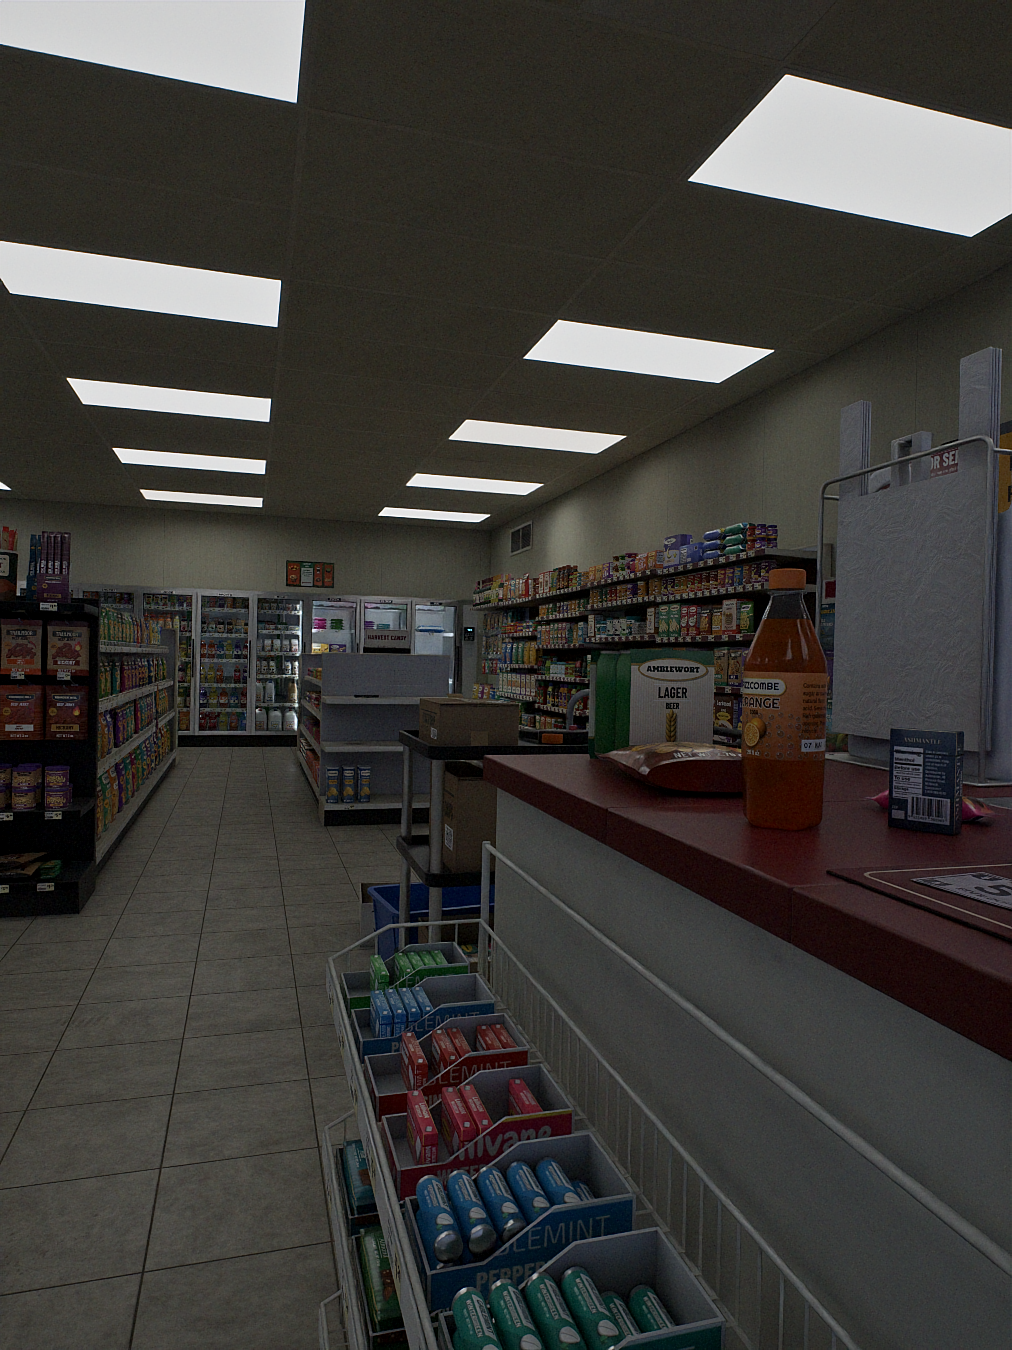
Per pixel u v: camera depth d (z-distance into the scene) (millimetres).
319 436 6464
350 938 3310
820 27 2217
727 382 5015
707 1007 699
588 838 948
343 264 3623
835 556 4476
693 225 3234
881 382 4173
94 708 3849
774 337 4314
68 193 3112
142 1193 1720
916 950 456
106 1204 1683
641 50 2318
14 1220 1630
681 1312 561
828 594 4347
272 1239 1594
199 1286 1471
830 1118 510
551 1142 706
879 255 3434
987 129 2616
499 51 2335
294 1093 2127
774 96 2488
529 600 8131
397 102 2559
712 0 2101
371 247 3467
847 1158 535
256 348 4640
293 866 4421
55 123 2700
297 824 5527
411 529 10623
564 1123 752
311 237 3396
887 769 1216
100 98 2573
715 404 5443
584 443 6474
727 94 2489
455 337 4414
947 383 3775
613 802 883
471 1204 637
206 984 2816
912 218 3141
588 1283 559
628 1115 837
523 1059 872
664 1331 506
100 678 4452
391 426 6138
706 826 764
